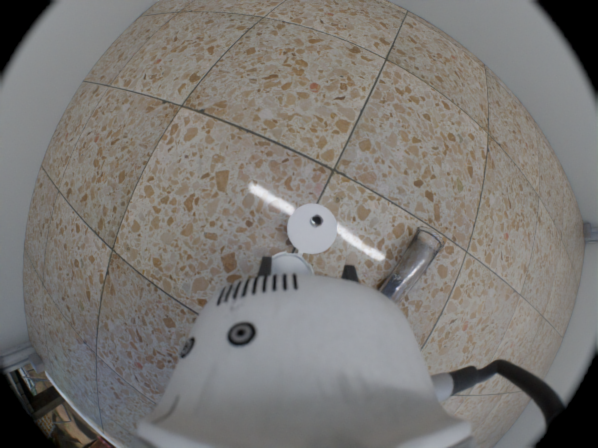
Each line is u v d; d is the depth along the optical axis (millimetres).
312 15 156
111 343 133
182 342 136
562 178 157
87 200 140
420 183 146
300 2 158
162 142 145
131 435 122
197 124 146
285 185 144
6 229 90
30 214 136
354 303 52
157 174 143
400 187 146
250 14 155
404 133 149
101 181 142
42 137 125
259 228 142
